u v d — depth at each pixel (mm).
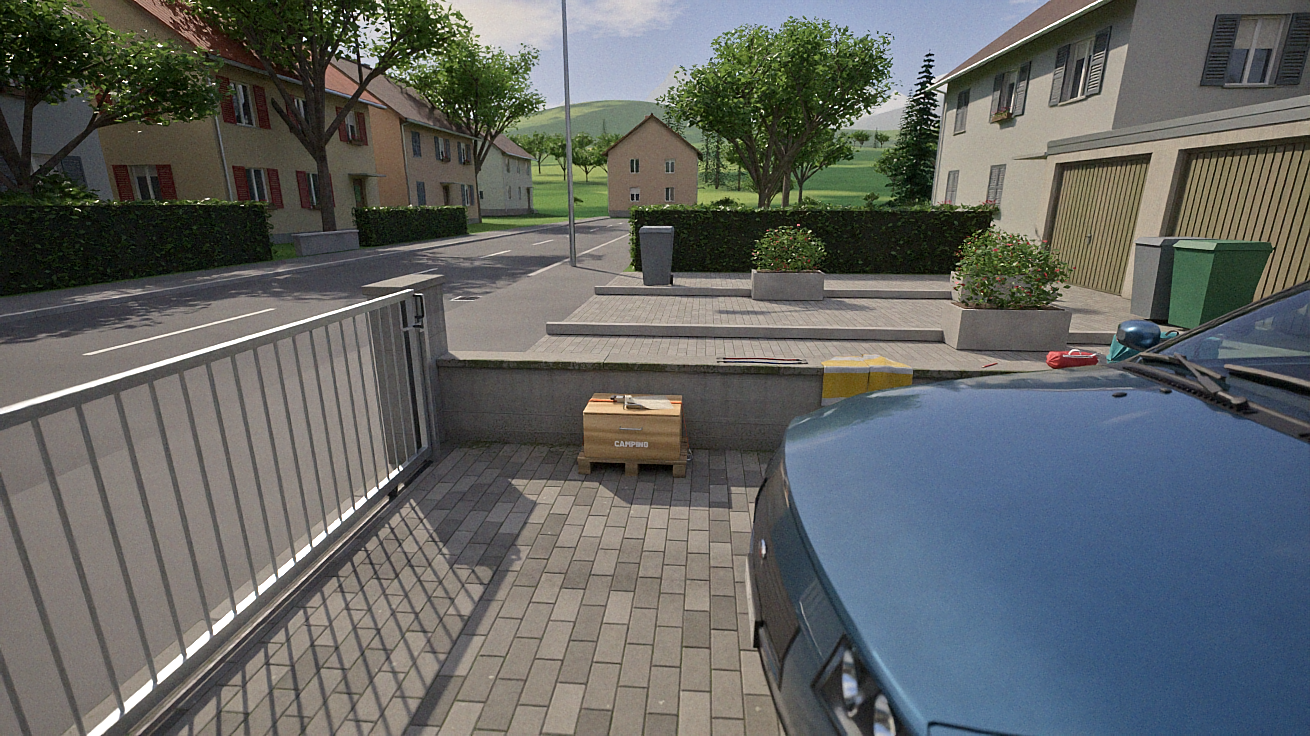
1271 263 7548
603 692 1943
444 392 3916
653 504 3150
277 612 2319
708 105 16176
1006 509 1317
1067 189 11844
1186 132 8734
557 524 2956
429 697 1923
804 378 3699
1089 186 11149
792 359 3793
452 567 2608
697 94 16594
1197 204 8689
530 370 3826
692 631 2219
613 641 2168
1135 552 1123
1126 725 837
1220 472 1301
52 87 11956
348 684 1974
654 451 3436
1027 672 945
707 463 3647
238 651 2118
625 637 2189
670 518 3016
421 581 2516
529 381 3848
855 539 1345
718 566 2616
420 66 40750
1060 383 1982
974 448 1612
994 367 3647
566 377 3820
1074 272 11556
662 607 2351
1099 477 1366
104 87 13295
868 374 3618
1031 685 925
